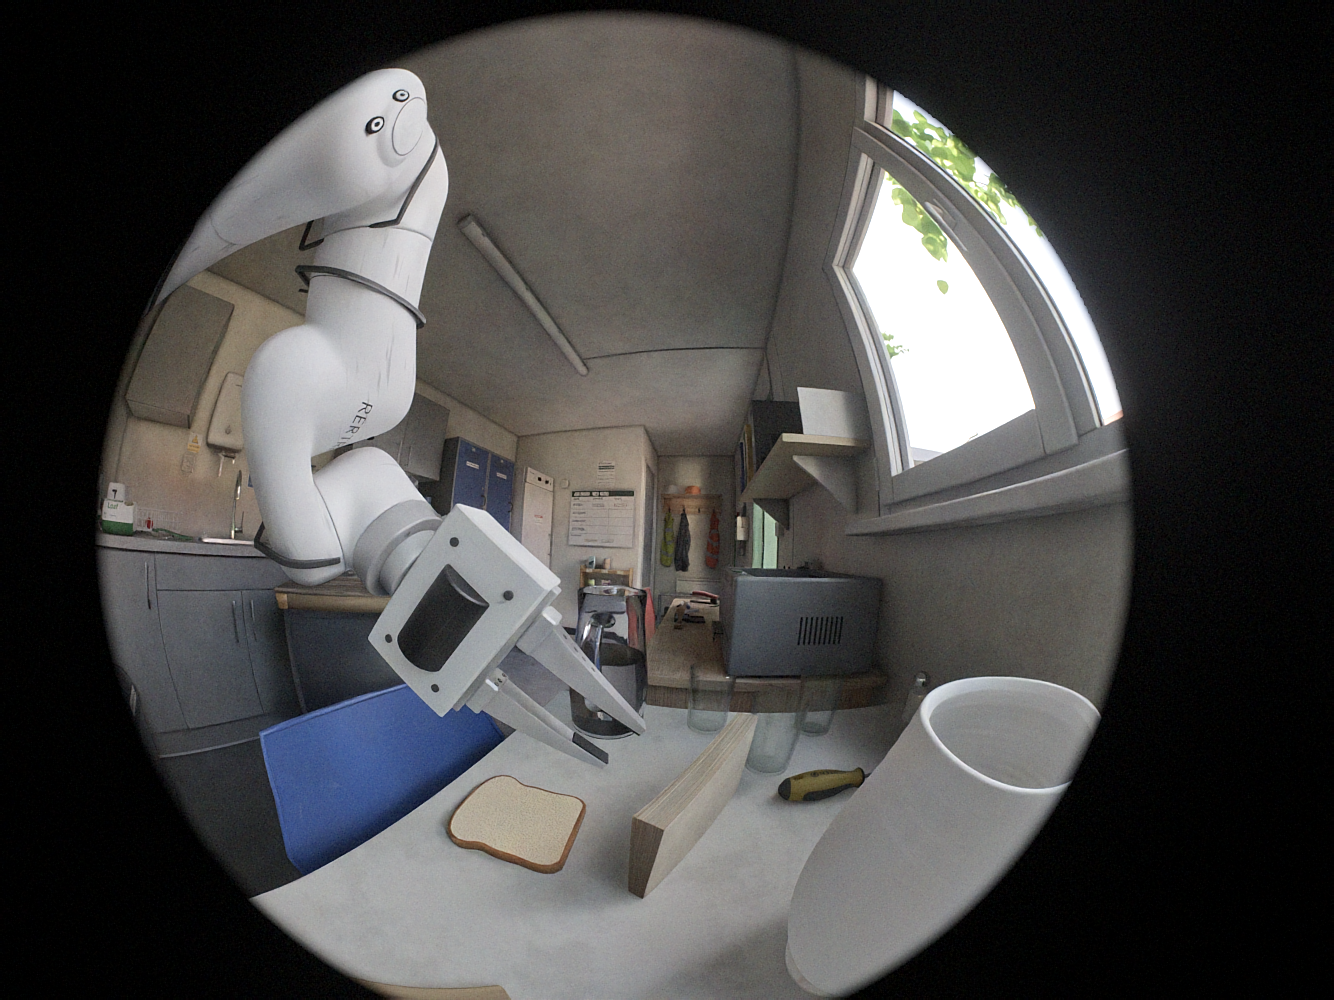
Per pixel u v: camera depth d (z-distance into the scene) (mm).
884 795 64
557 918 97
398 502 173
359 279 86
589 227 911
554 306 1457
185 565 338
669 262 1104
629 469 3274
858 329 534
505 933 73
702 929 83
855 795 91
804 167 394
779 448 741
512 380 2315
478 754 396
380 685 824
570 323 1621
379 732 266
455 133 323
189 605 337
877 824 55
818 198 441
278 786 99
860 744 278
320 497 137
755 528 2540
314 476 143
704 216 802
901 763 68
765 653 566
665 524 4207
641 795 257
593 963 56
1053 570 93
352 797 184
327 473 149
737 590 593
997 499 168
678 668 655
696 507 4153
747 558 2856
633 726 182
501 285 1246
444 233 819
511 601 169
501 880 126
